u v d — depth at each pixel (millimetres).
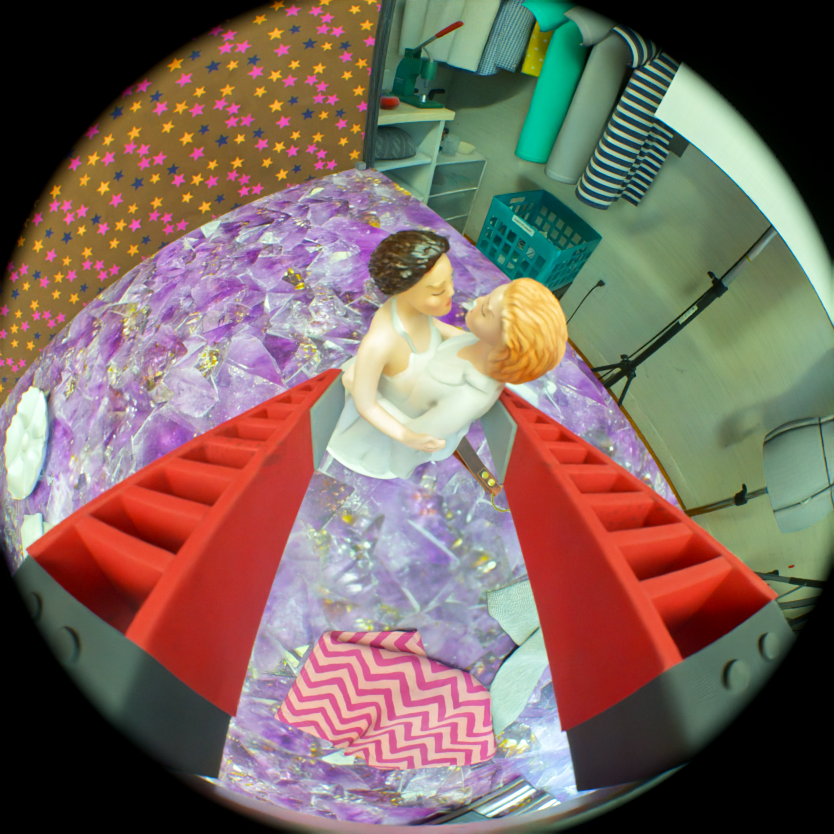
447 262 57
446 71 918
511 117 957
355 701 247
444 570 332
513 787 199
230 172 418
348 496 347
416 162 853
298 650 273
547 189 1106
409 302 65
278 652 268
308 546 321
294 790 173
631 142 409
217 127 312
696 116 149
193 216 443
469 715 245
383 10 210
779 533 708
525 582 332
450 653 296
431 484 366
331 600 302
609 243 1036
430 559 335
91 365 341
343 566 319
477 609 319
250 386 375
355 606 304
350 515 340
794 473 373
